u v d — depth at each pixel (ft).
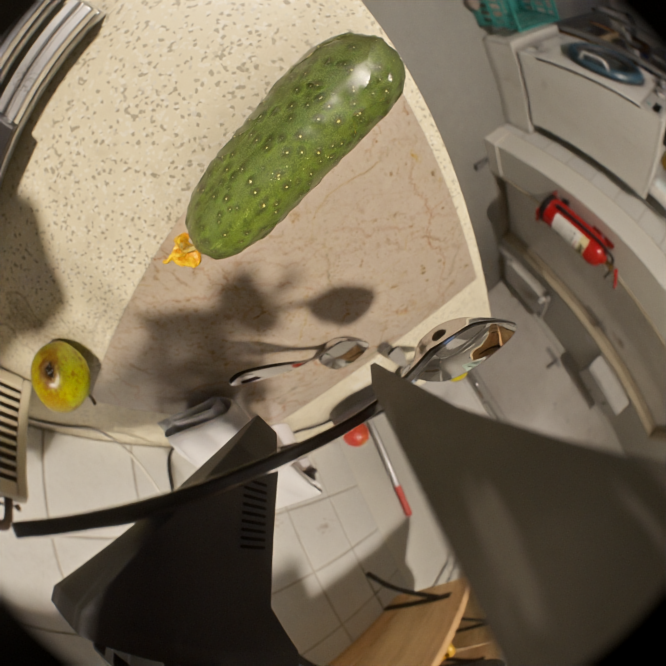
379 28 0.278
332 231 0.626
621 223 2.063
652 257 1.689
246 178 0.323
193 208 0.363
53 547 0.364
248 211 0.352
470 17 1.717
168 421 0.903
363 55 0.229
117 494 0.826
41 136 0.179
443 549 2.522
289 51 0.286
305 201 0.536
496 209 5.355
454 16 1.730
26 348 0.427
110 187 0.333
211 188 0.340
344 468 2.372
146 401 0.844
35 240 0.296
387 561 1.781
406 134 0.480
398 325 1.128
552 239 4.376
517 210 5.031
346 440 2.019
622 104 0.957
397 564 1.842
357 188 0.556
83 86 0.171
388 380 0.186
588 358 5.033
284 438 1.444
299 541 1.424
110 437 0.855
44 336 0.446
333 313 0.882
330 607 1.101
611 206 2.179
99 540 0.585
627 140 1.289
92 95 0.194
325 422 1.779
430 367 0.470
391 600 1.413
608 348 3.955
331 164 0.350
